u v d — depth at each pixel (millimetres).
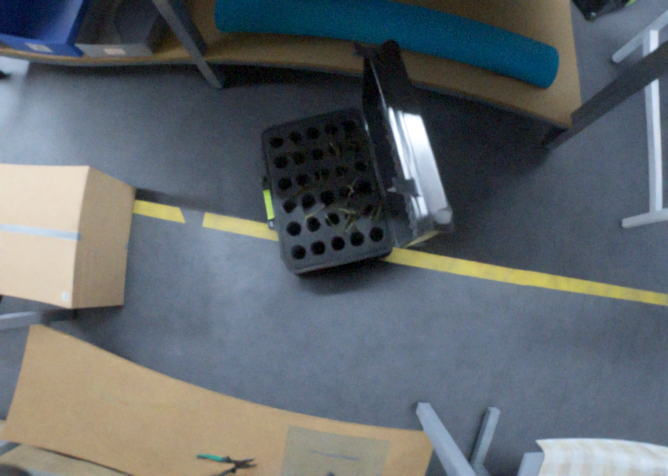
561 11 1027
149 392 905
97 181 937
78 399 896
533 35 1008
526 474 762
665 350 1099
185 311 1134
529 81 926
